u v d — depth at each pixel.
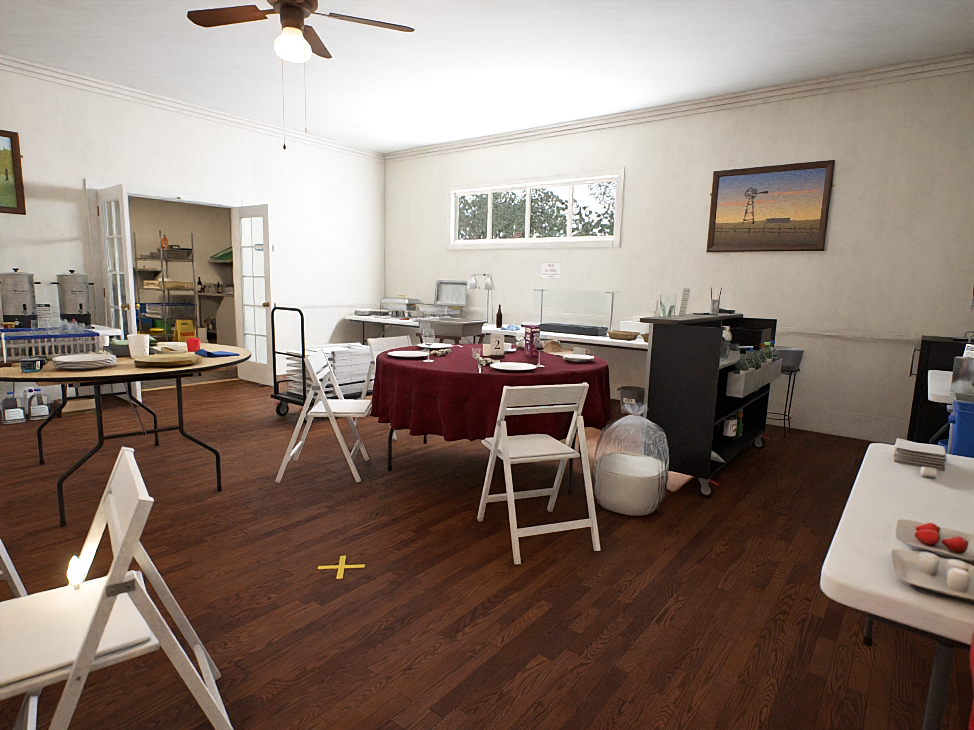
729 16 3.694
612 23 3.841
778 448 4.503
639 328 5.633
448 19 3.852
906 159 4.482
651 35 4.007
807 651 1.975
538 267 6.720
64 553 2.506
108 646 1.226
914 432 4.122
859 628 2.120
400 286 8.222
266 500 3.162
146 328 8.576
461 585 2.338
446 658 1.883
